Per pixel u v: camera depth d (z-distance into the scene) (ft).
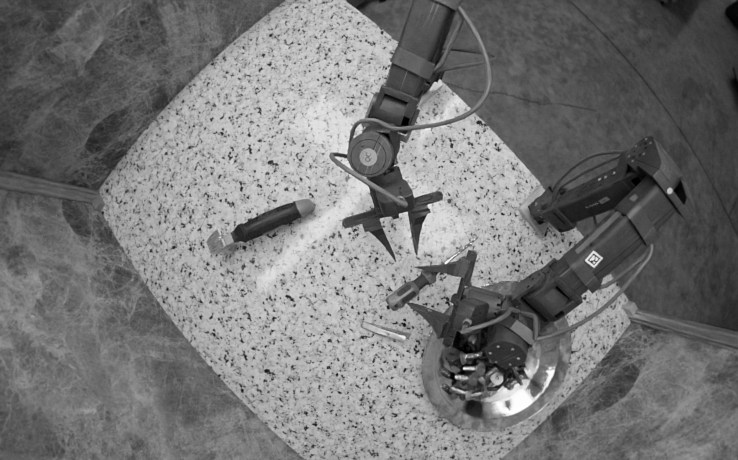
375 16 5.385
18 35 0.931
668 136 5.263
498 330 1.488
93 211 2.371
